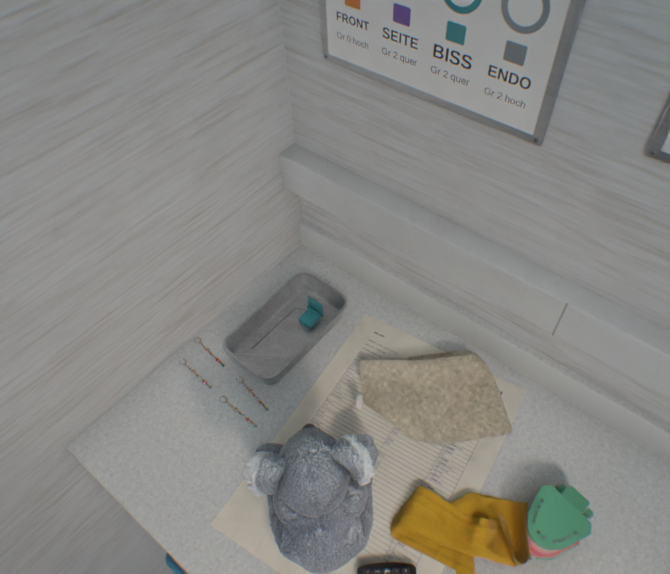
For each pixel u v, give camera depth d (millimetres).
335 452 638
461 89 644
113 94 624
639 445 827
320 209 1003
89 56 582
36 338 704
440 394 862
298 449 635
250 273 1010
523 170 669
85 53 577
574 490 731
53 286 686
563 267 725
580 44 535
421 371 880
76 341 759
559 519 709
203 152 775
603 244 663
